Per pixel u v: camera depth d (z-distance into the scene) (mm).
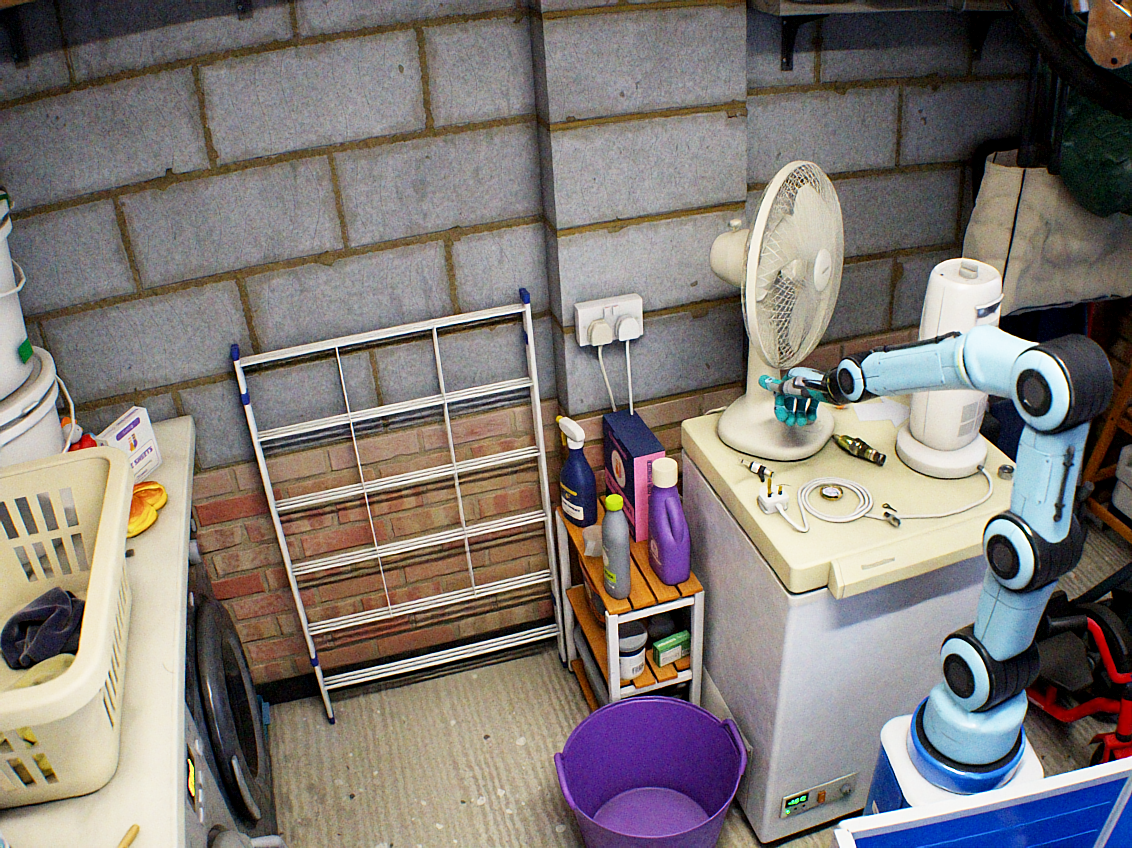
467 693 2582
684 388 2319
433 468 2306
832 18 2063
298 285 2026
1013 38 2212
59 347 1923
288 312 2048
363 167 1943
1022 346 1194
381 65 1849
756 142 2168
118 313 1930
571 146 1941
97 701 1172
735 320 2266
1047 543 1218
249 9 1712
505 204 2074
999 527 1259
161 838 1151
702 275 2180
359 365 2160
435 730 2475
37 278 1837
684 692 2305
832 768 1987
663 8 1847
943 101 2249
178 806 1208
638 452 2109
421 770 2363
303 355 2108
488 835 2188
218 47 1734
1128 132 1896
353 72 1840
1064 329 2577
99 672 1095
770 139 2174
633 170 2006
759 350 1734
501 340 2234
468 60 1895
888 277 2463
